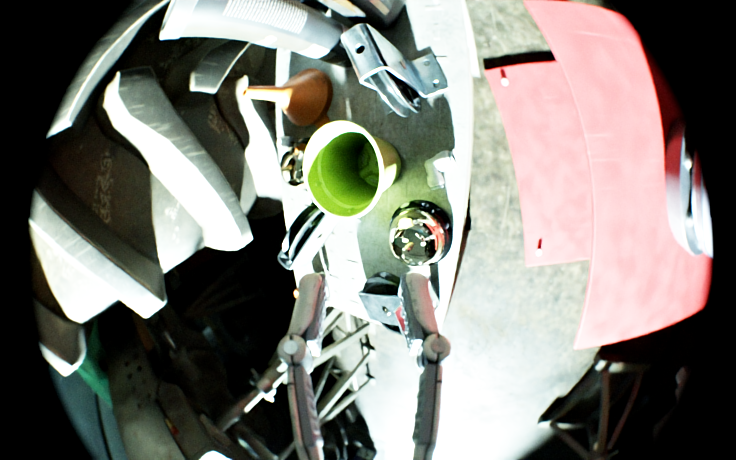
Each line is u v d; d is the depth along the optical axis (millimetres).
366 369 1376
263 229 1319
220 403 698
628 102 72
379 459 2596
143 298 194
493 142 553
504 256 676
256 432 1224
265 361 1853
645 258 124
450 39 152
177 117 182
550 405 750
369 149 254
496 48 396
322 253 376
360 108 241
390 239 250
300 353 74
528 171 520
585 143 149
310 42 140
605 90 92
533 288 652
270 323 1889
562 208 496
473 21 375
